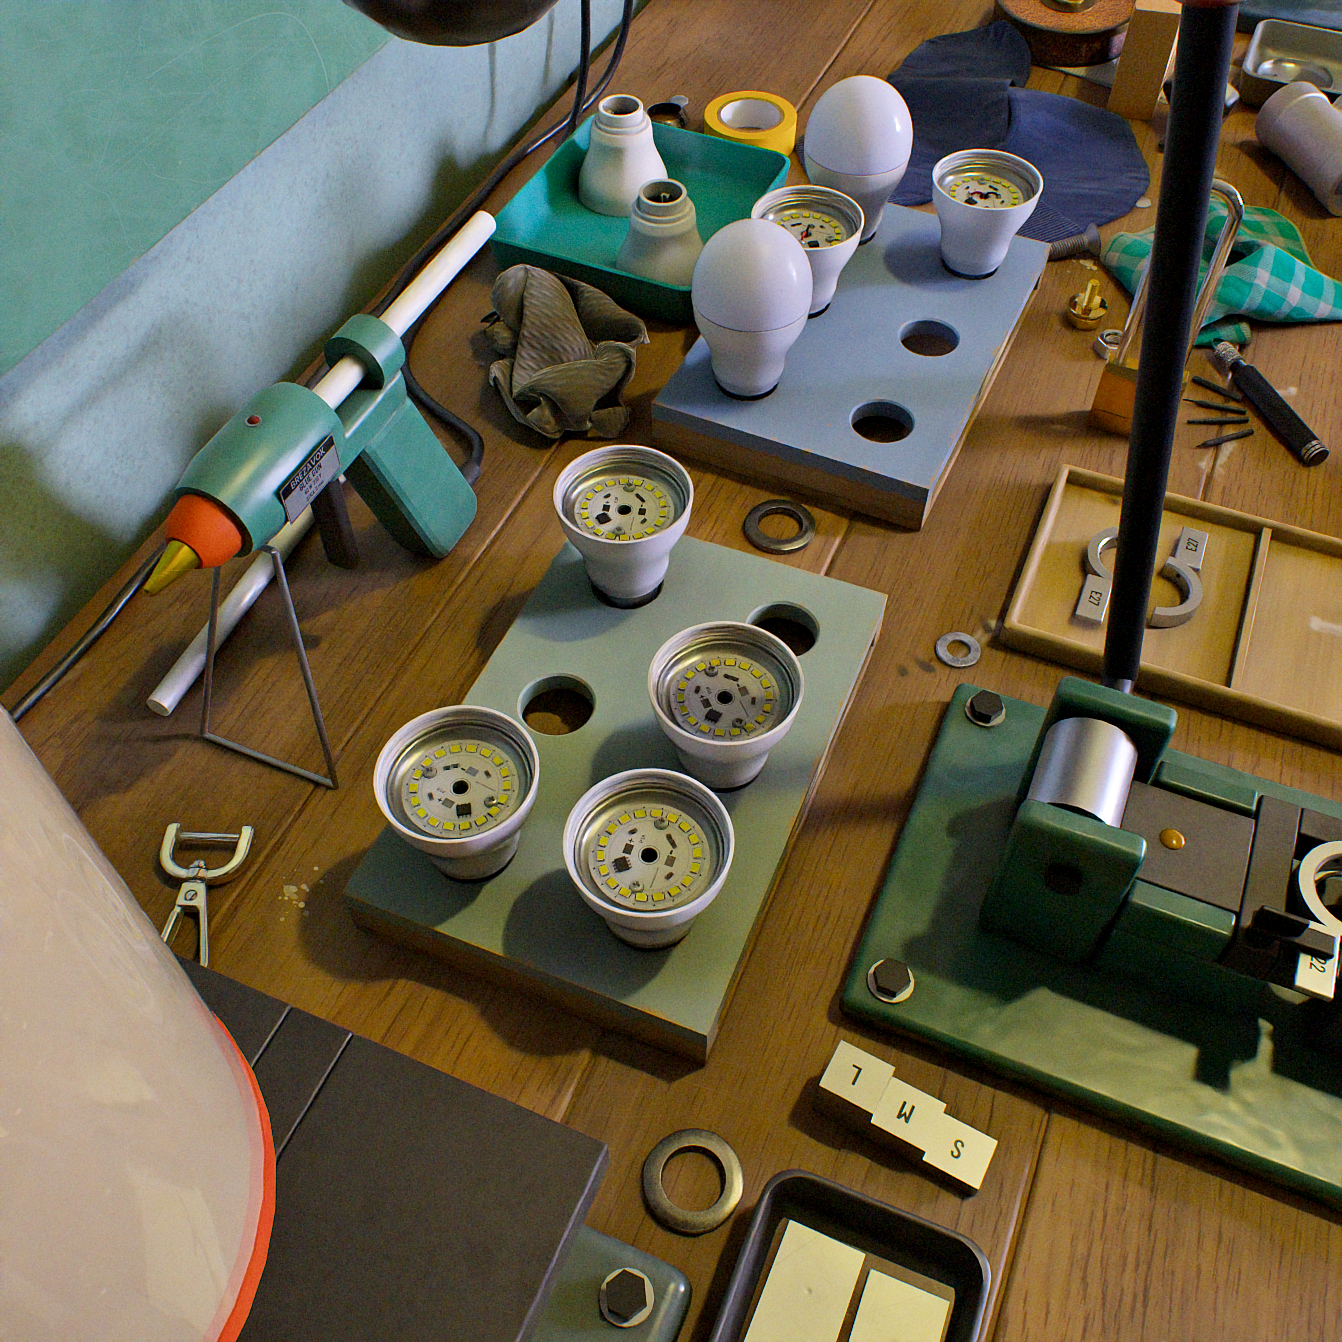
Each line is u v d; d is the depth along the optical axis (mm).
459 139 802
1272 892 440
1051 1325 414
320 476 479
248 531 454
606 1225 433
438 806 453
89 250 537
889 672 577
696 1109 457
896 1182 442
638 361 711
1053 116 834
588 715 556
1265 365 708
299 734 557
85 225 531
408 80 732
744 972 489
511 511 642
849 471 622
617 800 453
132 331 592
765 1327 406
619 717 527
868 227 717
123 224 550
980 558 620
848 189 687
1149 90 848
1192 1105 444
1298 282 711
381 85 710
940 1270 419
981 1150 440
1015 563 618
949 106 852
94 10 502
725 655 494
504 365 689
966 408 643
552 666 543
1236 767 546
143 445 623
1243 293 700
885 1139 443
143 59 532
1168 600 596
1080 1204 437
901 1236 421
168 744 554
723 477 654
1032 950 479
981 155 697
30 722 561
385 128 726
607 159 772
